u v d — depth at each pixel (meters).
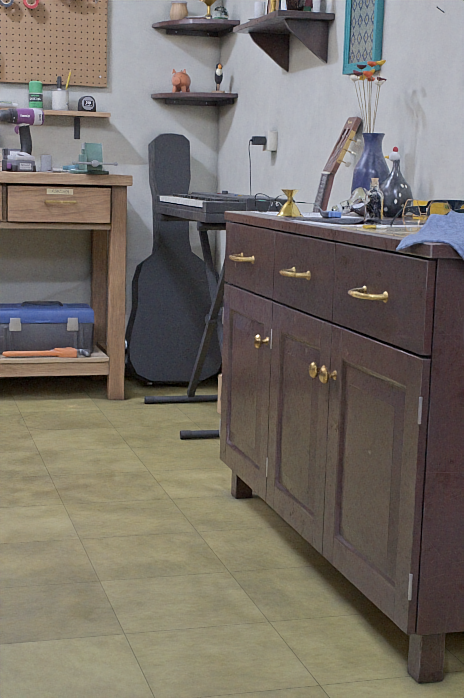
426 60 3.013
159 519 3.017
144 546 2.799
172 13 4.785
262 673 2.111
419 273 1.974
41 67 4.734
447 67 2.898
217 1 4.909
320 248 2.440
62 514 3.036
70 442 3.826
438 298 1.957
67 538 2.842
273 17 3.633
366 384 2.221
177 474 3.465
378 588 2.169
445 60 2.908
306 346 2.559
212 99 4.853
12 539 2.823
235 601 2.459
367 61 3.349
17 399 4.499
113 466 3.536
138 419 4.204
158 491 3.277
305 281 2.534
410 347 2.014
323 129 3.755
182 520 3.014
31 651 2.178
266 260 2.804
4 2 4.654
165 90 4.909
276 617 2.377
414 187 3.096
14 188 4.288
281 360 2.720
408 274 2.017
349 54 3.498
